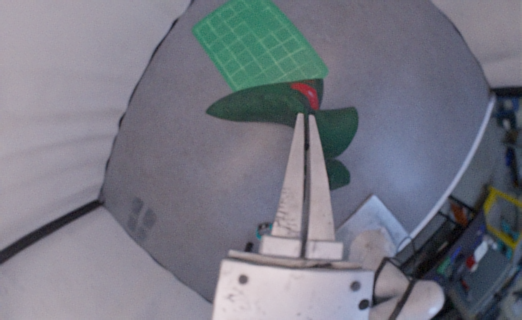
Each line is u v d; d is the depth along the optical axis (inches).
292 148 5.11
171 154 25.64
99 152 25.32
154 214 29.41
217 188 25.51
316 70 19.14
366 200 21.69
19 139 8.30
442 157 17.76
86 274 19.54
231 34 19.65
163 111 24.20
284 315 2.84
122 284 23.78
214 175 25.09
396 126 18.74
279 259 3.79
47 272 12.96
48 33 5.55
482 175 37.92
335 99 19.71
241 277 3.17
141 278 27.97
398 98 17.74
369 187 21.42
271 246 3.73
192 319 27.54
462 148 16.27
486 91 11.57
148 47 20.67
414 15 13.02
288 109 6.96
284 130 21.86
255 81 20.85
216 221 26.98
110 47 14.64
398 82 17.17
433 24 12.29
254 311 2.90
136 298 23.63
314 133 5.39
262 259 3.80
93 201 29.82
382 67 17.20
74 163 20.38
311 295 3.01
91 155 23.63
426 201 19.85
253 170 23.86
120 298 21.48
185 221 28.24
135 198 29.57
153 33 19.03
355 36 16.86
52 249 16.45
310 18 17.37
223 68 21.08
